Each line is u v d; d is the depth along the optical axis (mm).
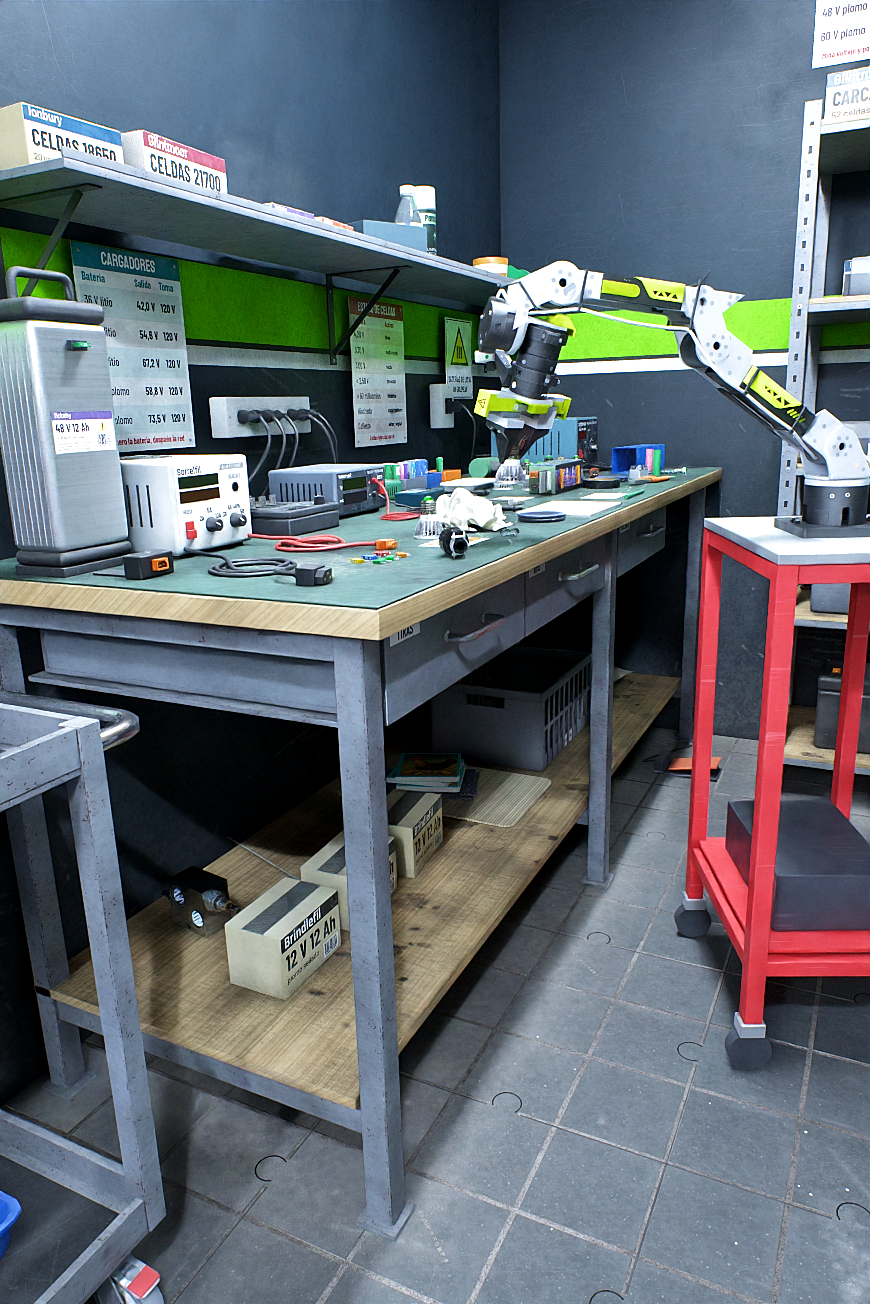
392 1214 1191
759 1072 1464
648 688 2803
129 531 1290
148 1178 1051
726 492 2747
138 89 1497
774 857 1364
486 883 1686
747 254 2561
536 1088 1446
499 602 1327
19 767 840
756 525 1528
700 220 2593
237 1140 1359
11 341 1093
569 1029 1581
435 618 1140
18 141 1134
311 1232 1202
